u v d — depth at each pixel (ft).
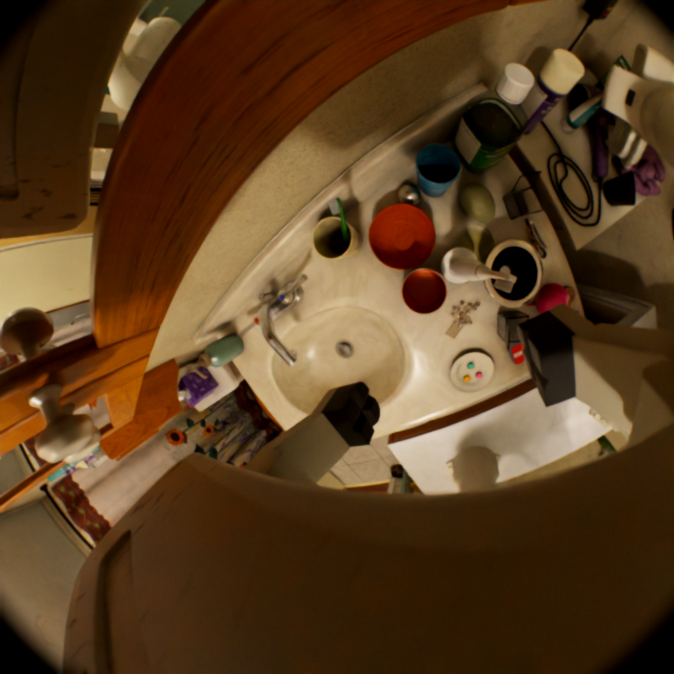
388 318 1.487
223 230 0.859
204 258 0.946
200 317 1.596
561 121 0.606
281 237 1.238
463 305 1.275
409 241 1.252
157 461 3.162
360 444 0.218
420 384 1.547
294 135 0.580
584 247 1.807
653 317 0.691
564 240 1.018
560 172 0.773
